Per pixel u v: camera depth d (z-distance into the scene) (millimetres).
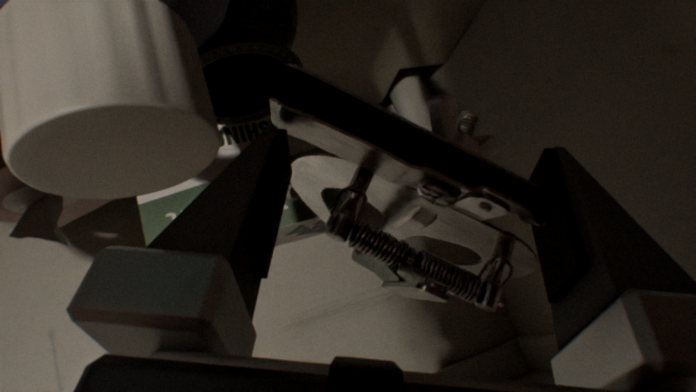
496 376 587
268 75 385
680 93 367
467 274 99
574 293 75
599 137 446
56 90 105
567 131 481
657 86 382
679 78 365
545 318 579
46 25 111
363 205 100
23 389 472
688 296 59
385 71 625
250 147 85
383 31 539
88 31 112
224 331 62
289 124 89
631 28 392
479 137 97
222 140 394
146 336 59
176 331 56
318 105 81
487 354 596
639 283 64
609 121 431
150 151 131
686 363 53
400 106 679
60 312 508
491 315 643
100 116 109
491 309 99
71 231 546
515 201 85
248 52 297
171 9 135
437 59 641
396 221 126
